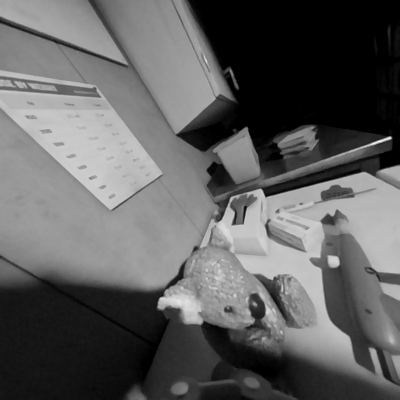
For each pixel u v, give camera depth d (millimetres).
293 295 170
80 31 336
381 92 952
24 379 153
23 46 242
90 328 207
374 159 366
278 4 2102
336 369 143
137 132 402
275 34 2282
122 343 232
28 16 254
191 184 558
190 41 385
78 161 254
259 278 264
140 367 242
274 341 159
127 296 258
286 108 2662
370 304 149
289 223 283
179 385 65
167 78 456
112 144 321
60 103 259
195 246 463
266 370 147
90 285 221
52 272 193
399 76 713
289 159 534
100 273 236
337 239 245
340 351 150
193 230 480
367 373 132
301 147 491
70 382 178
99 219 258
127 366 228
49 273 190
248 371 98
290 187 535
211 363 201
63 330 185
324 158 404
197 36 403
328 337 162
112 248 261
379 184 287
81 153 262
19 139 205
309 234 245
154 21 384
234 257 168
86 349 197
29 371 157
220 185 755
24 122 211
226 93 551
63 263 204
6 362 148
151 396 208
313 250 252
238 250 331
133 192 326
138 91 460
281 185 507
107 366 209
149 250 322
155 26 390
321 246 250
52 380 167
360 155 362
